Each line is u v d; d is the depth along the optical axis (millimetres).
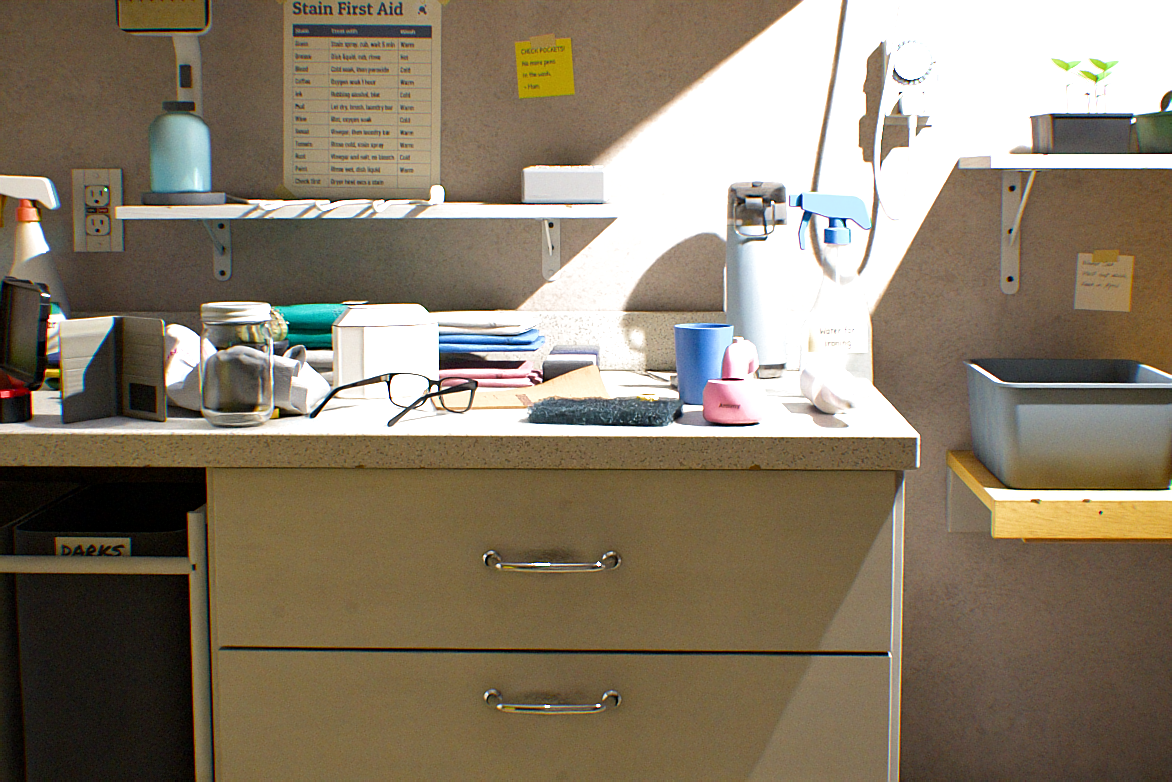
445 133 2628
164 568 2118
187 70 2554
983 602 2669
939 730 2693
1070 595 2663
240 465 2030
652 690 2065
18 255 2573
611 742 2073
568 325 2625
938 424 2644
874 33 2588
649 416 2064
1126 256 2606
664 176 2622
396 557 2060
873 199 2613
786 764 2068
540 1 2602
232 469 2057
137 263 2667
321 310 2431
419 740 2082
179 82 2568
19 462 2040
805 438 2001
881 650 2049
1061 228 2606
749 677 2059
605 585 2054
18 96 2647
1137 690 2674
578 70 2610
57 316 2574
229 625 2077
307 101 2630
